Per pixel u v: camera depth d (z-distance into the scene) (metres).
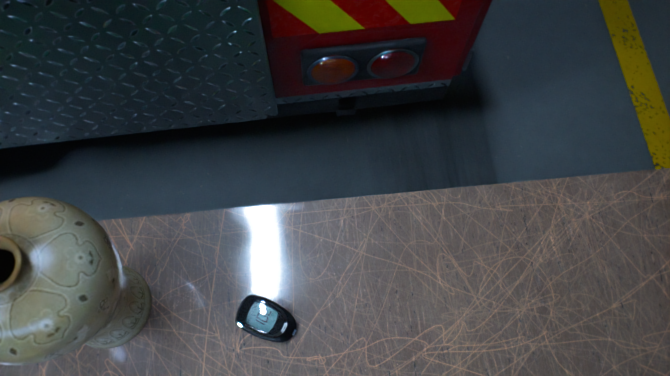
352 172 1.686
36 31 0.900
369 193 1.664
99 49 0.966
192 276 0.806
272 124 1.733
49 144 1.699
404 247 0.825
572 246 0.830
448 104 1.766
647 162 1.712
